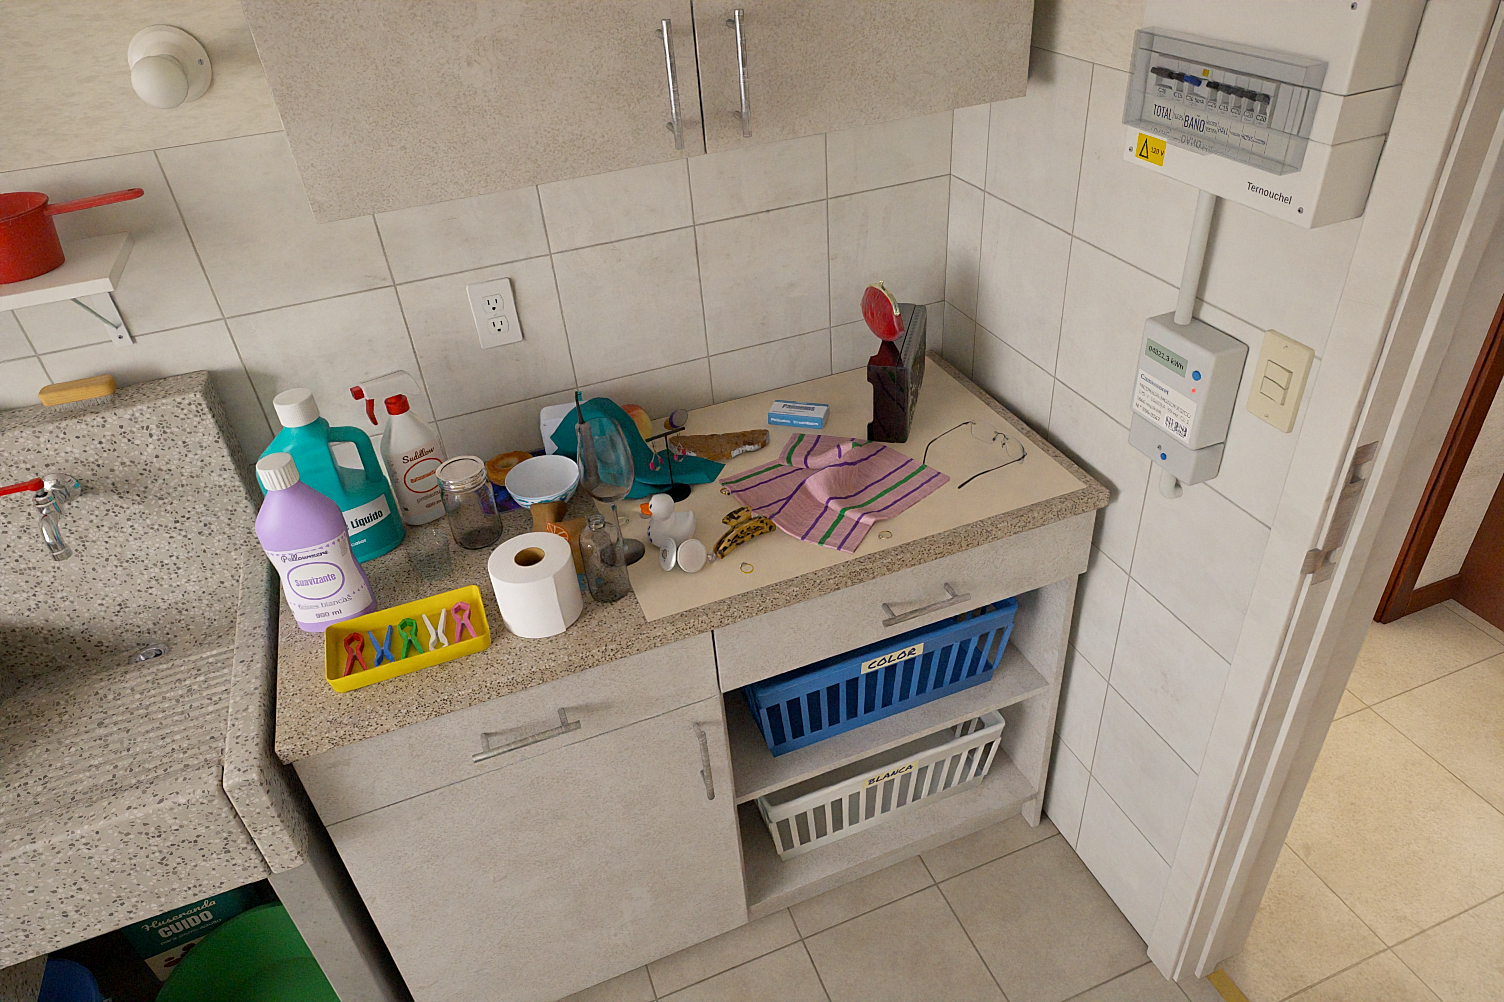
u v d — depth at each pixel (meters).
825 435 1.746
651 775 1.534
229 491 1.529
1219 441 1.316
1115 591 1.657
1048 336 1.644
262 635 1.409
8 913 1.170
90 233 1.357
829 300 1.845
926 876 2.016
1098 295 1.494
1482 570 2.470
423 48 1.120
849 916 1.955
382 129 1.148
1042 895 1.964
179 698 1.420
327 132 1.129
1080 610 1.775
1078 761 1.927
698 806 1.616
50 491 1.376
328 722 1.260
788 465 1.661
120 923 1.239
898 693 1.777
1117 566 1.633
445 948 1.569
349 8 1.075
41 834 1.147
